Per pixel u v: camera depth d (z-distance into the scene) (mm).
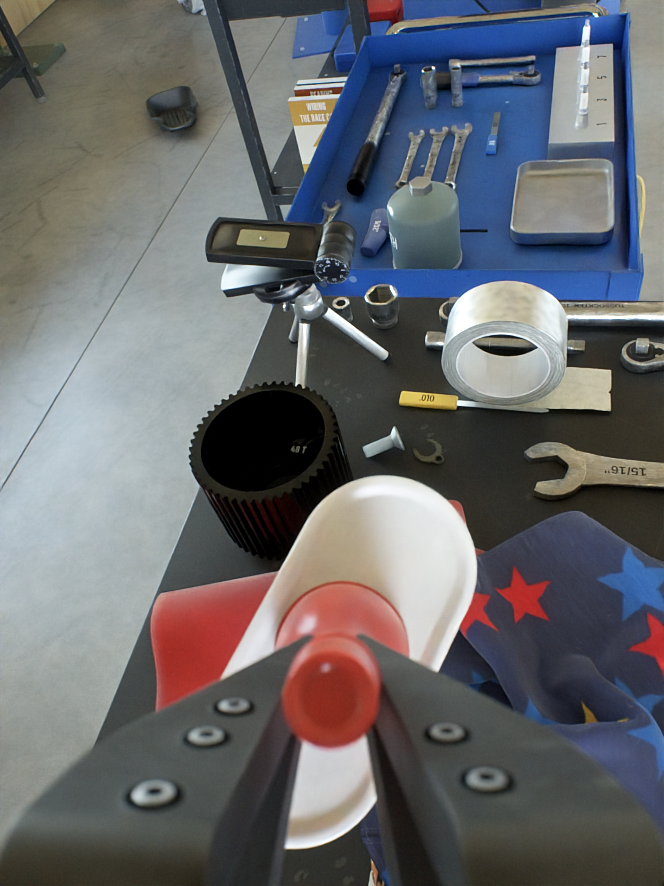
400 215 844
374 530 200
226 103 3124
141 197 2741
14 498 1873
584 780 73
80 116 3307
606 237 881
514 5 1557
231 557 584
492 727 88
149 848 63
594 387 624
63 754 1418
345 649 90
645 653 452
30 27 4222
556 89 1091
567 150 1004
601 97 1054
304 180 1008
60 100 3464
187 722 90
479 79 1189
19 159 3135
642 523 539
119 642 1553
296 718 85
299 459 621
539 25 1194
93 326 2281
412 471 606
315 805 182
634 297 795
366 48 1277
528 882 62
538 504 565
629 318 651
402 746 91
